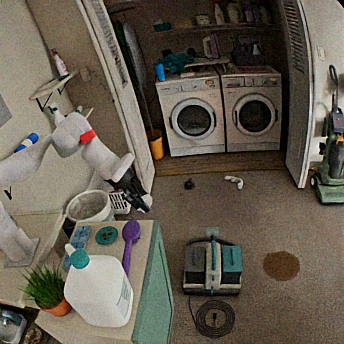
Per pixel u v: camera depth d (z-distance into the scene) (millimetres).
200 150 2362
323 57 933
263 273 1326
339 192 1294
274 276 1274
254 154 2111
